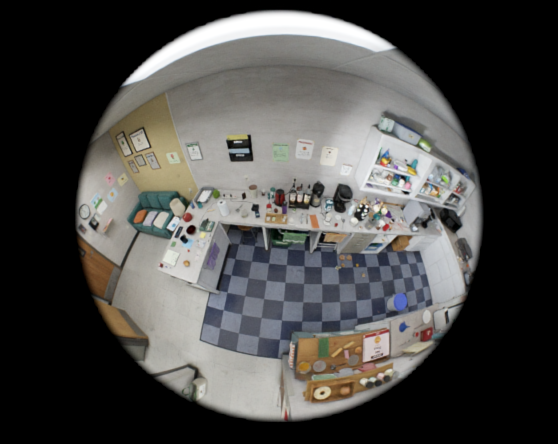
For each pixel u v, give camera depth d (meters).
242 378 1.124
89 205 1.085
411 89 0.498
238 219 1.963
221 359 1.297
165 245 2.477
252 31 0.214
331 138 1.537
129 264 2.048
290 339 1.572
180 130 1.517
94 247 1.193
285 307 1.894
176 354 1.182
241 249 2.520
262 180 2.172
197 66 0.529
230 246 2.552
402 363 0.465
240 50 0.420
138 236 2.557
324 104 1.228
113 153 1.502
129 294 1.623
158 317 1.527
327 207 2.009
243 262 2.361
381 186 1.726
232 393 0.915
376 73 0.546
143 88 0.443
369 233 1.839
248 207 2.107
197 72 0.696
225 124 1.500
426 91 0.342
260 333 1.627
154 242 2.497
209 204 2.152
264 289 2.074
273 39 0.309
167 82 0.634
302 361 0.834
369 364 0.626
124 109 0.651
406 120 1.072
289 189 2.261
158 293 1.813
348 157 1.695
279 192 1.986
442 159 1.103
